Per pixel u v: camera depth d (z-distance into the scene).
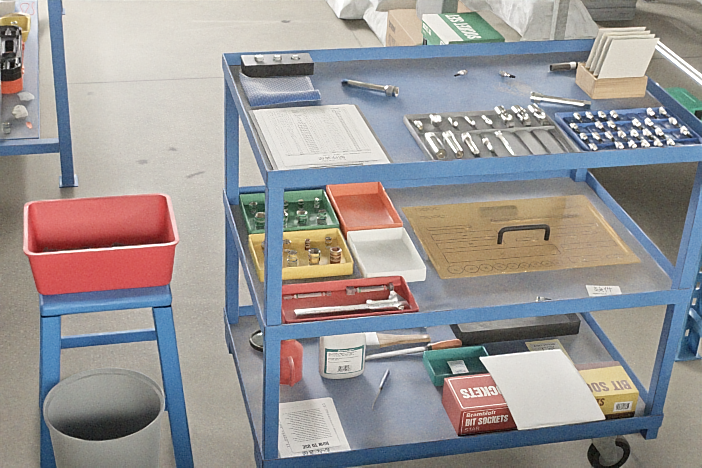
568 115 2.394
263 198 2.705
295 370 2.656
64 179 3.802
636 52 2.443
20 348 3.029
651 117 2.420
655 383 2.550
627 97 2.516
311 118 2.331
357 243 2.574
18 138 3.740
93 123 4.244
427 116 2.354
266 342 2.253
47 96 4.434
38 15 5.199
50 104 4.372
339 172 2.098
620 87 2.499
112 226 2.589
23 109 3.853
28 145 3.716
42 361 2.438
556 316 2.962
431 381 2.705
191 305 3.241
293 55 2.546
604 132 2.322
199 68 4.748
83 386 2.466
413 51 2.649
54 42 3.570
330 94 2.454
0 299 3.222
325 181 2.101
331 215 2.656
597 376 2.633
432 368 2.744
